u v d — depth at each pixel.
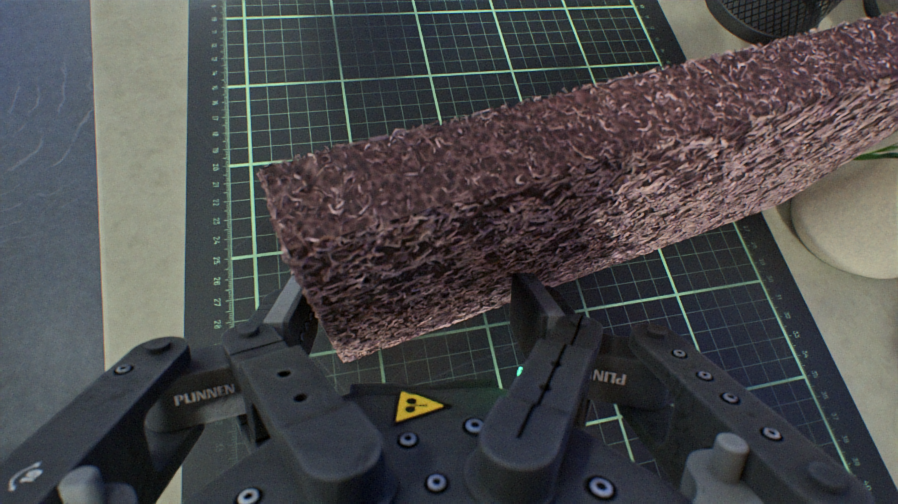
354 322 0.143
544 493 0.066
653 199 0.149
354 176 0.094
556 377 0.088
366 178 0.094
